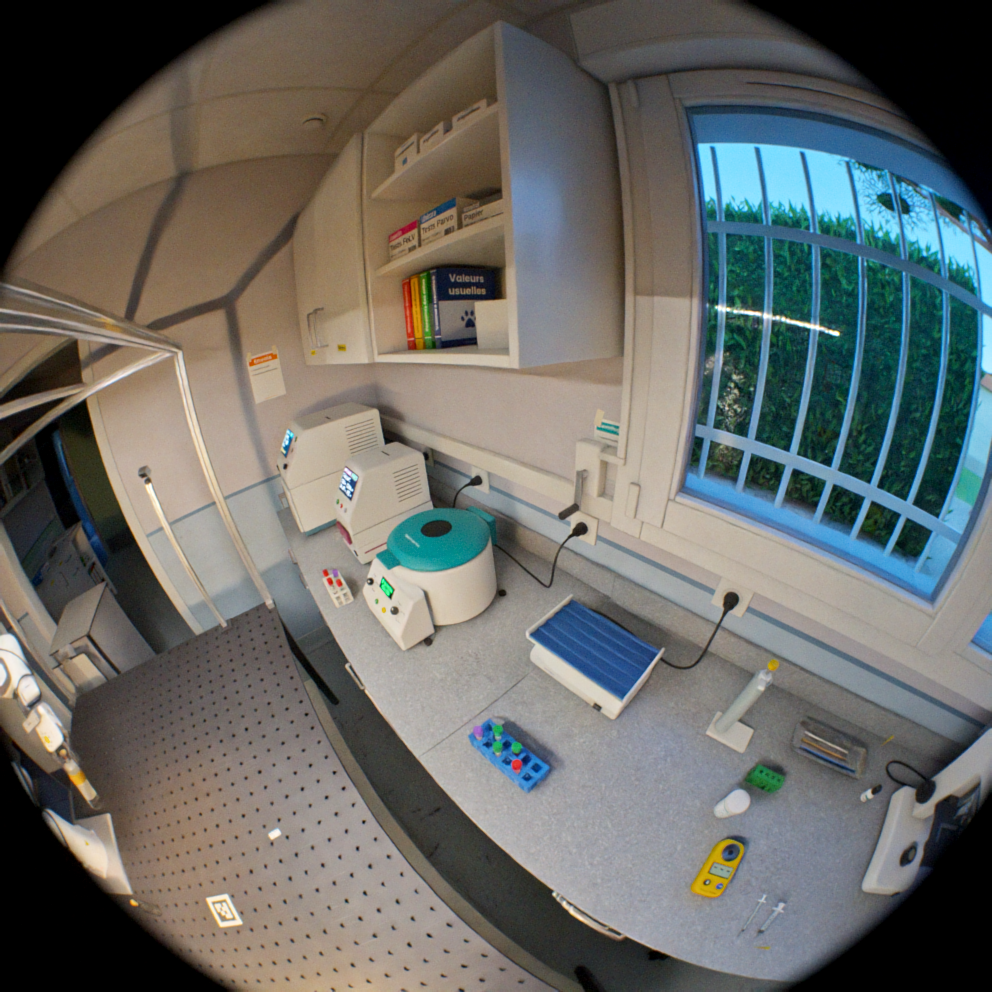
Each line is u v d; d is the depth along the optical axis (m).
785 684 0.550
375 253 0.623
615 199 0.439
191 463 1.041
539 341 0.451
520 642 0.788
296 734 0.663
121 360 0.644
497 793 0.472
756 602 0.591
